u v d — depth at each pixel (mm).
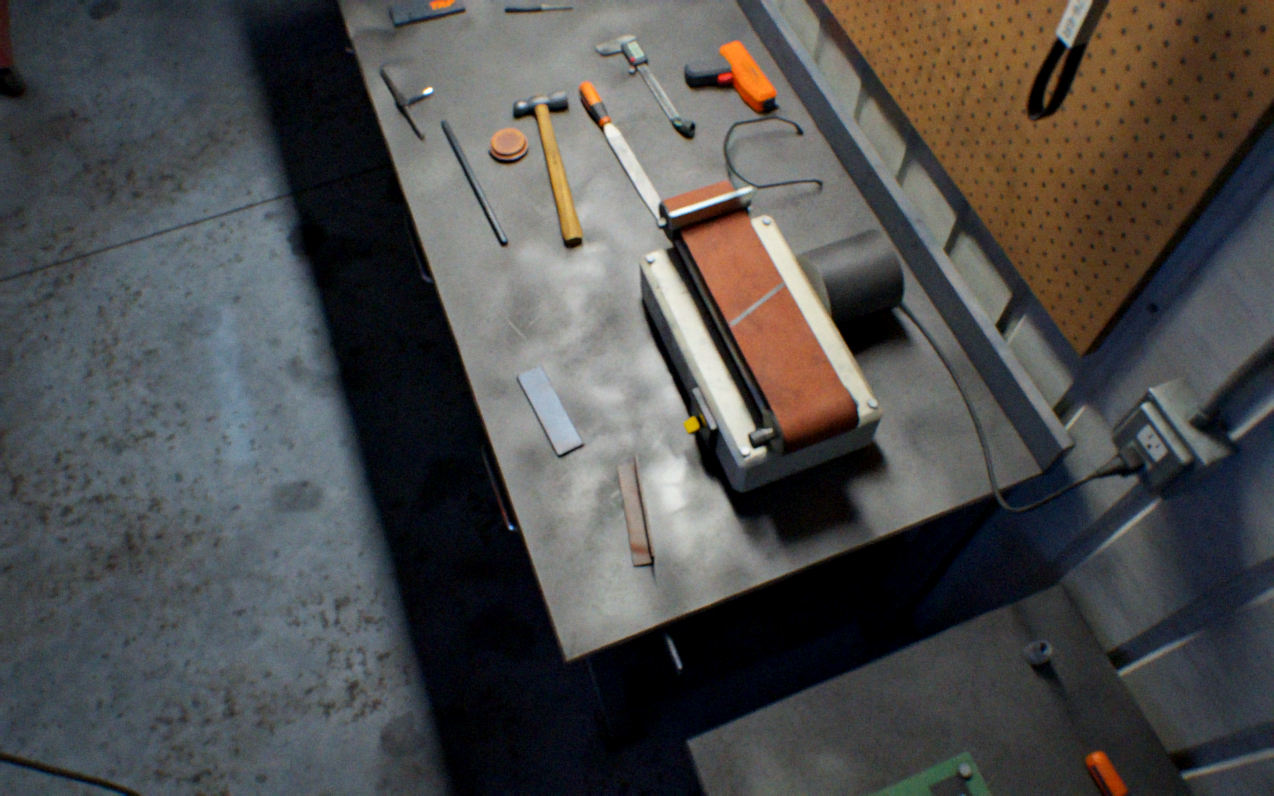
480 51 1763
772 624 1916
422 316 2563
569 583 1266
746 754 1308
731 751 1310
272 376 2483
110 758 2031
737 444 1249
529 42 1772
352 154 2853
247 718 2064
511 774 1997
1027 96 1112
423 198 1595
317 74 3022
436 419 2410
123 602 2197
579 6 1817
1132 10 920
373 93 1717
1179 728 1289
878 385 1401
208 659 2128
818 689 1348
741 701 2058
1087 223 1086
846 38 1528
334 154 2855
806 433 1176
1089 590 1389
